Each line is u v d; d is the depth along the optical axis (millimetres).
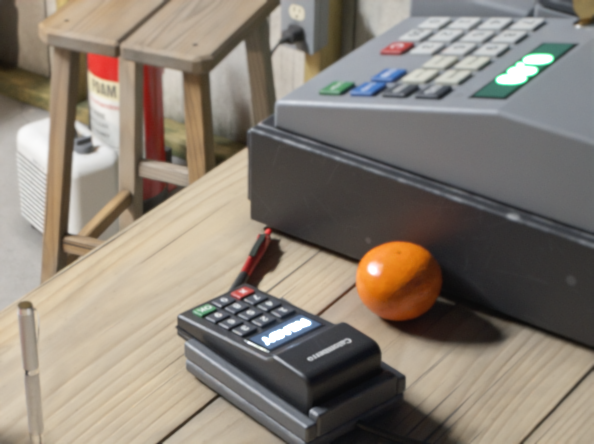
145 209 3443
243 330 1396
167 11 2655
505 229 1447
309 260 1581
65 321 1502
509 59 1513
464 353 1462
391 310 1473
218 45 2556
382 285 1464
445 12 1666
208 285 1548
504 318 1505
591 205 1397
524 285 1465
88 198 3219
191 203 1665
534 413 1394
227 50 2575
